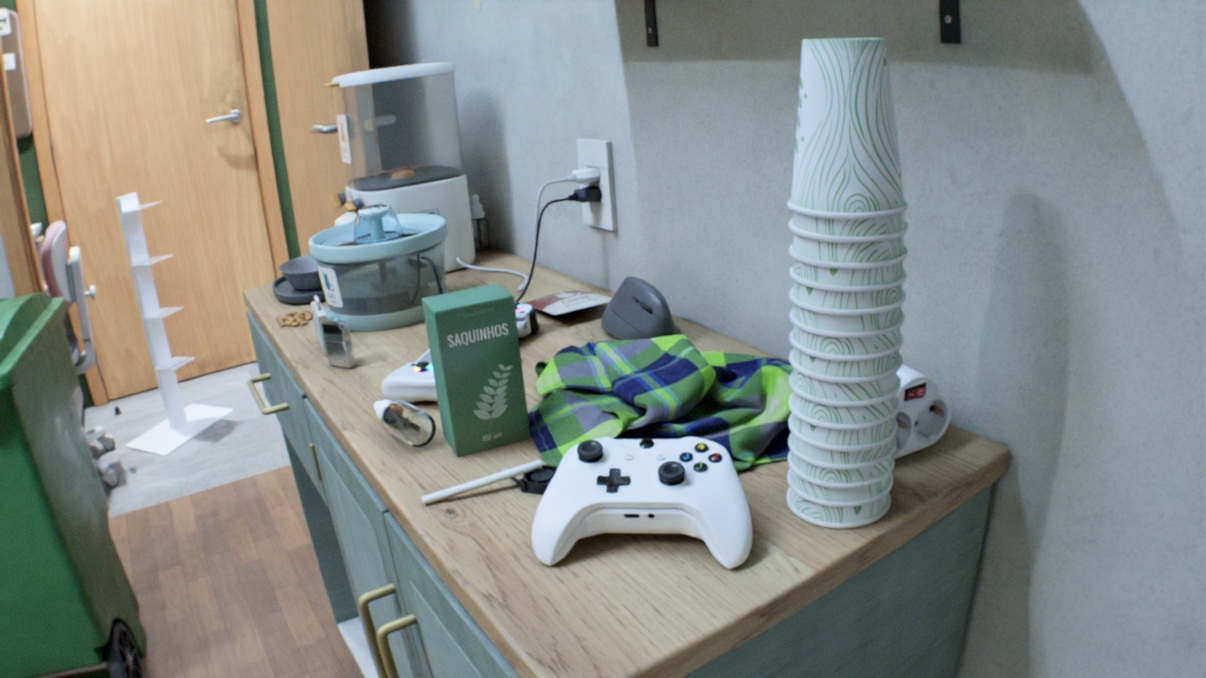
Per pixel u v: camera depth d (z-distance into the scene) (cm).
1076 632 60.0
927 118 63.7
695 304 98.4
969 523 63.9
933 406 66.5
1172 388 49.4
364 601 71.7
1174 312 48.3
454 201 126.7
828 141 48.0
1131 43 46.2
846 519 55.6
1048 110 53.7
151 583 179.8
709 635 46.9
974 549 65.9
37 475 119.2
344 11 140.7
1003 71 56.1
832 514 55.8
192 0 277.2
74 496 136.7
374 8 173.5
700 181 91.9
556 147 118.0
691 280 97.9
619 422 70.3
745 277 89.3
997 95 57.2
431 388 79.9
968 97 59.6
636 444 59.9
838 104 47.2
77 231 274.0
